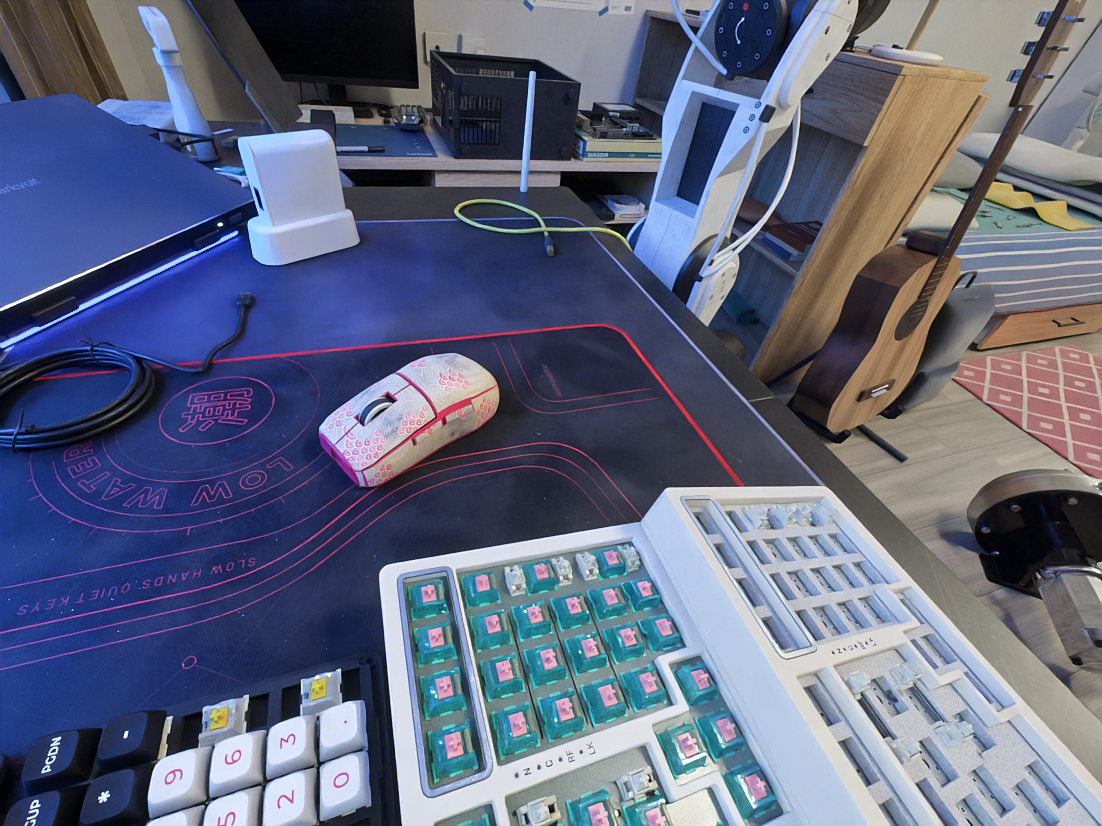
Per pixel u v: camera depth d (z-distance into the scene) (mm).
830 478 347
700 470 329
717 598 206
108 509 262
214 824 155
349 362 375
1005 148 960
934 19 2199
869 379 1264
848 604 241
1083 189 2041
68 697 198
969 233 1655
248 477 287
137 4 1410
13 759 182
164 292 426
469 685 182
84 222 409
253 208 520
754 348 1690
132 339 374
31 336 365
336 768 168
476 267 522
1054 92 2674
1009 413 1700
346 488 288
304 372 361
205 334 388
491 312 458
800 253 1387
